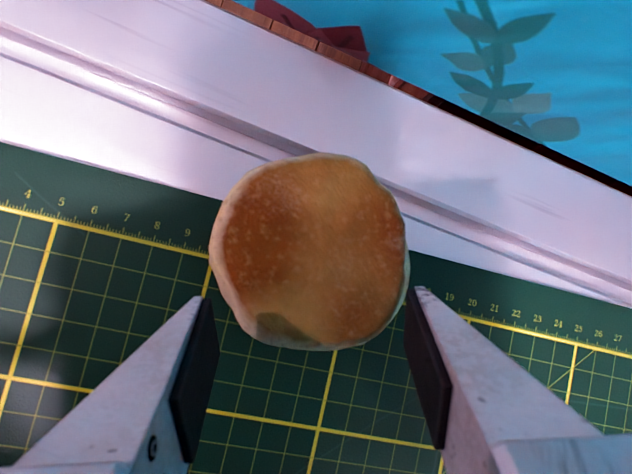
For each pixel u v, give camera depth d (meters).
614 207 0.199
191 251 0.154
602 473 0.057
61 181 0.146
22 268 0.142
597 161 0.190
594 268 0.196
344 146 0.172
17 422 0.140
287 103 0.168
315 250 0.128
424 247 0.177
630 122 0.157
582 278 0.207
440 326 0.094
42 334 0.142
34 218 0.144
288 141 0.168
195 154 0.159
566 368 0.185
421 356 0.097
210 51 0.162
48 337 0.143
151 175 0.155
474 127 0.185
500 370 0.081
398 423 0.168
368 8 0.145
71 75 0.162
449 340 0.089
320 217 0.128
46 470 0.060
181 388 0.083
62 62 0.162
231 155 0.162
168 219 0.153
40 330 0.142
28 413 0.140
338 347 0.130
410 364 0.109
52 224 0.145
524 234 0.188
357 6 0.145
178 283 0.153
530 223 0.189
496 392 0.075
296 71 0.169
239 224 0.125
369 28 0.154
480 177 0.184
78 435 0.070
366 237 0.131
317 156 0.130
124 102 0.156
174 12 0.160
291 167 0.127
